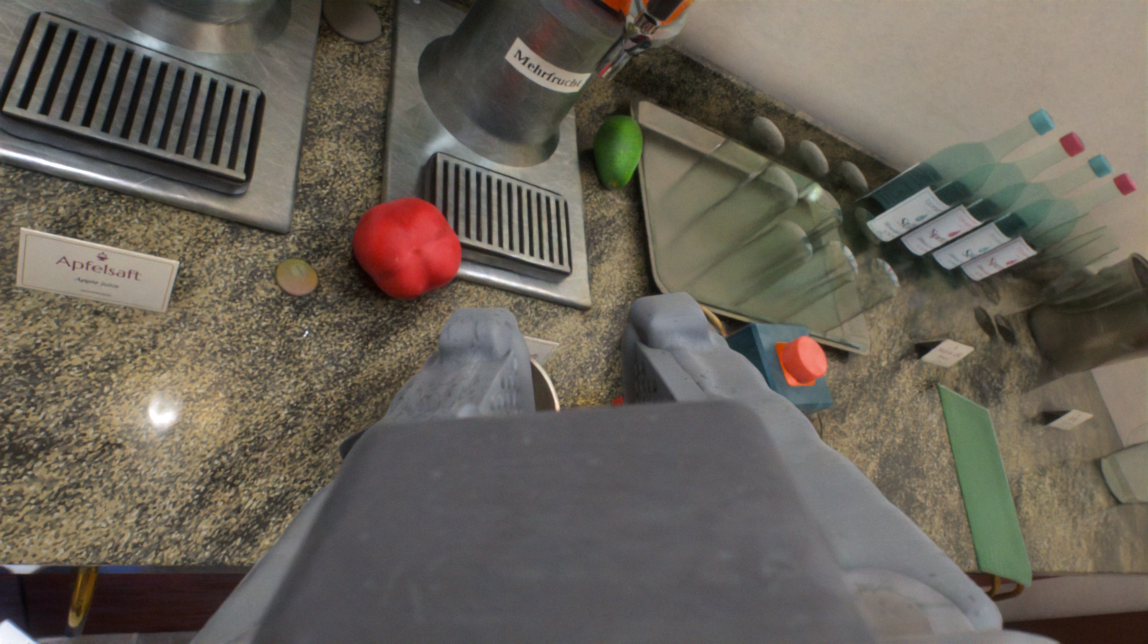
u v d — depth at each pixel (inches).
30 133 17.58
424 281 20.89
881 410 37.25
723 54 36.54
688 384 5.04
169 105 20.38
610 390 26.57
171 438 17.40
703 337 5.72
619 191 31.97
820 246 40.68
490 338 5.64
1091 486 49.11
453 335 5.70
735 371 5.31
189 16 21.23
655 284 30.71
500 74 24.88
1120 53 38.66
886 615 2.88
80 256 16.60
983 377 46.31
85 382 16.84
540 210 26.69
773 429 4.52
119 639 42.78
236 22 22.16
